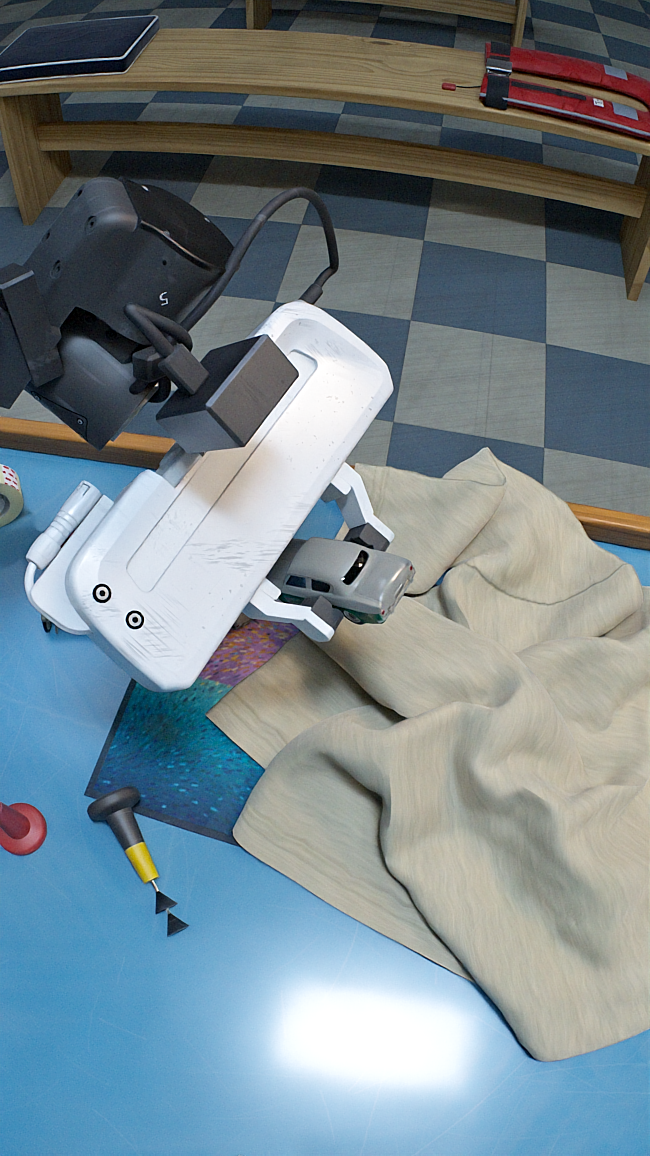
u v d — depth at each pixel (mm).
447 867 467
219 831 501
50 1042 431
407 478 596
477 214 2014
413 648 506
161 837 499
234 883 486
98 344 352
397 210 2011
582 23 2845
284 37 1673
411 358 1740
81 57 1545
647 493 1576
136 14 2765
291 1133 408
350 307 1817
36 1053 426
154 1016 443
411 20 2709
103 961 459
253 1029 441
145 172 2101
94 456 637
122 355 353
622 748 501
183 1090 420
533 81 1589
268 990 454
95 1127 404
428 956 457
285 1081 425
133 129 1832
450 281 1872
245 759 525
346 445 412
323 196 2037
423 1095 421
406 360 1736
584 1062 427
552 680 522
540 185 1784
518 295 1855
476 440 1631
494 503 565
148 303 331
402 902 474
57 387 356
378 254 1916
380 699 501
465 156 1760
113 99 2342
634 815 491
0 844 486
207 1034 439
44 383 348
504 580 568
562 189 1778
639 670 505
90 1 2906
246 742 525
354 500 423
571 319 1820
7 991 445
